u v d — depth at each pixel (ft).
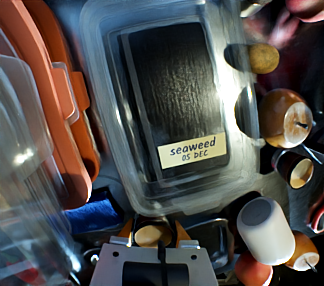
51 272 1.016
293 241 0.864
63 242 0.938
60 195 0.599
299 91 0.804
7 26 0.403
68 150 0.542
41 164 0.546
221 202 0.962
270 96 0.655
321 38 0.725
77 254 0.984
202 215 0.975
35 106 0.484
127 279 0.406
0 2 0.391
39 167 0.548
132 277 0.410
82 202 0.611
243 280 0.978
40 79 0.453
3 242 0.887
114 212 0.844
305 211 1.139
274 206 0.809
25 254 0.881
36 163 0.542
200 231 1.012
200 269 0.488
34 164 0.542
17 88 0.456
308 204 1.117
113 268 0.463
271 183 0.976
